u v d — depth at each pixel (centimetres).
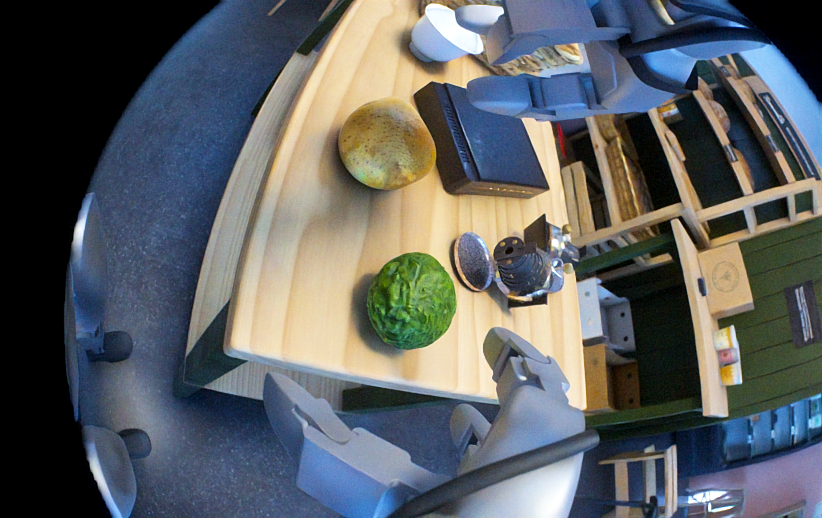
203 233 88.6
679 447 325.2
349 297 28.6
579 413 16.1
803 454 274.6
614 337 205.1
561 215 57.6
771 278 154.5
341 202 29.6
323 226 28.0
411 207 35.2
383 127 27.1
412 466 14.0
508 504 11.5
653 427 185.3
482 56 51.7
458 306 36.9
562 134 248.5
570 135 262.9
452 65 46.6
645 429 188.0
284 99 78.9
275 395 15.4
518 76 20.2
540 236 43.2
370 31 35.9
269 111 75.3
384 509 13.5
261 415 93.1
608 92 17.9
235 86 97.6
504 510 11.3
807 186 112.7
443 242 37.3
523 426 14.1
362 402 73.0
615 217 173.8
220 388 59.3
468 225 40.7
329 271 27.7
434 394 35.2
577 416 15.8
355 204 30.6
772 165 149.9
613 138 197.7
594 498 174.0
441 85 37.9
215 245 63.1
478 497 11.6
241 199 68.6
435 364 33.3
